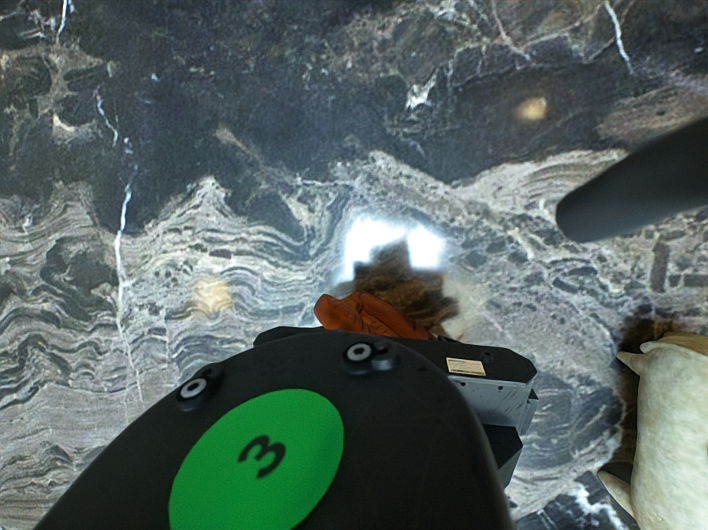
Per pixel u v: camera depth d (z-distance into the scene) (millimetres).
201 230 279
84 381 309
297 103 258
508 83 238
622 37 226
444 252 257
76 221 292
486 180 247
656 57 225
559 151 239
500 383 119
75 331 305
